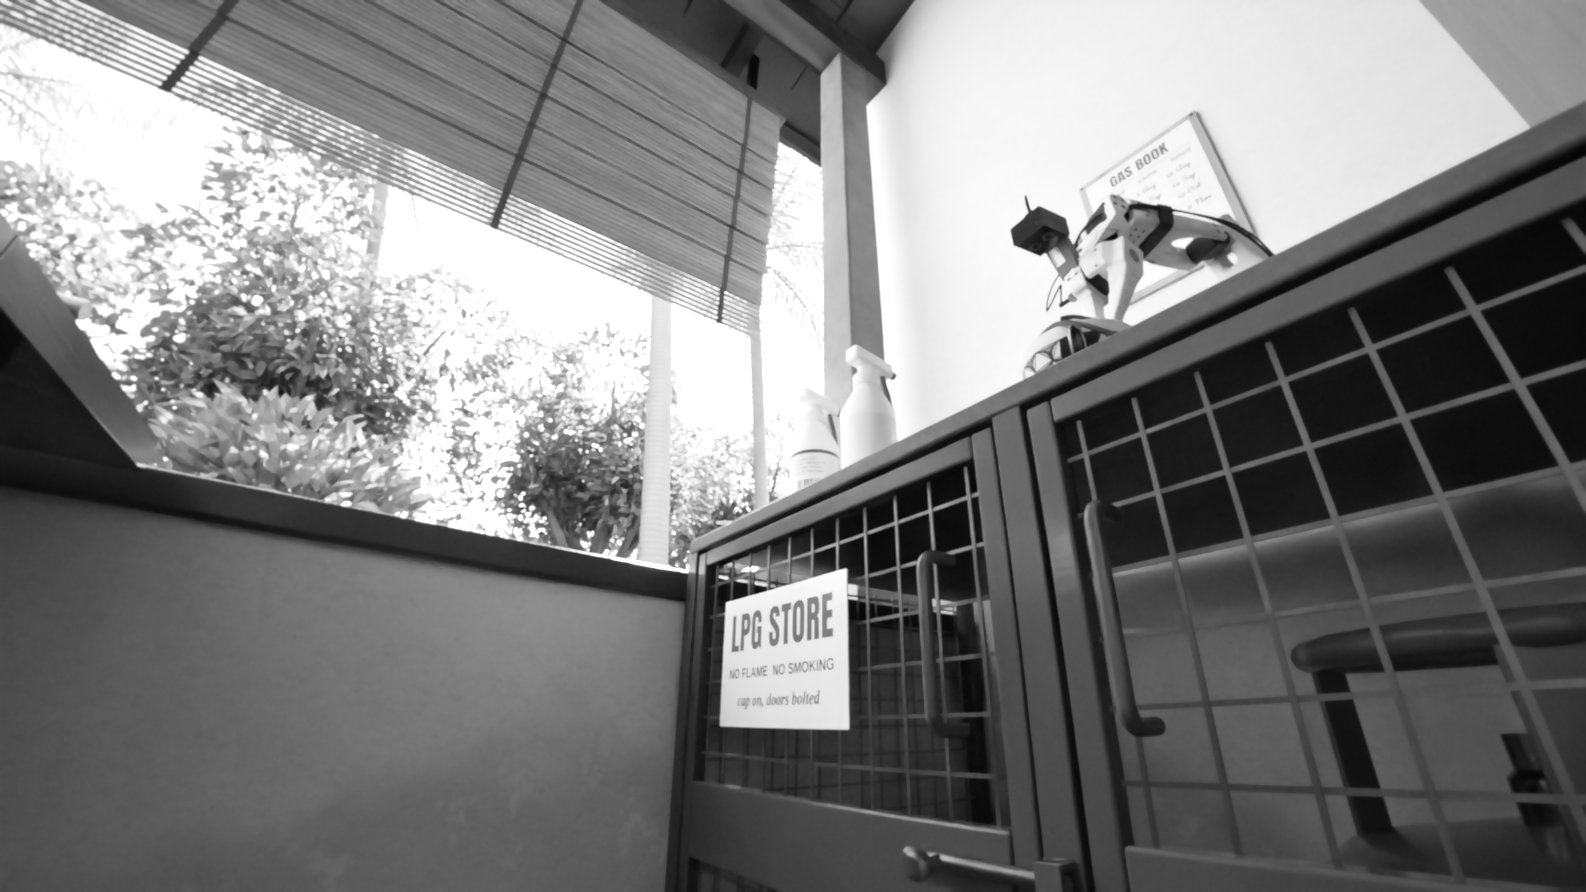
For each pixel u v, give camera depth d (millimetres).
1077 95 1236
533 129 1305
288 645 523
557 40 1411
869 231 1543
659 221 1453
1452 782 554
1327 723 399
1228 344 317
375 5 1146
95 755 422
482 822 570
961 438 477
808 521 603
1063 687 345
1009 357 1213
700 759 668
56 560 443
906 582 949
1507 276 288
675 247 1471
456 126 1194
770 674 590
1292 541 730
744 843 545
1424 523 627
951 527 688
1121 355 369
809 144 2348
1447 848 206
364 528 583
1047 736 340
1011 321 1233
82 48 825
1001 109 1431
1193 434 467
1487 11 564
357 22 1108
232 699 485
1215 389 402
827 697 513
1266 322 303
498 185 1212
